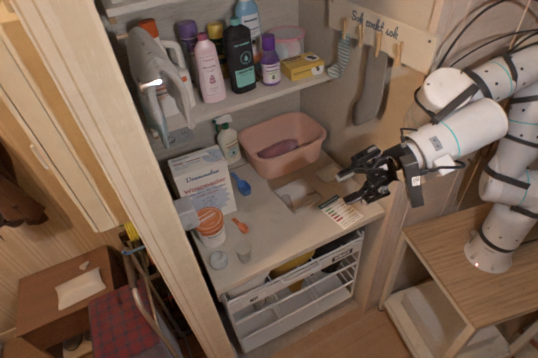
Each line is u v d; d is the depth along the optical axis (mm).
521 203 1027
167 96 1117
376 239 1501
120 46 1183
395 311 1759
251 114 1610
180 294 1020
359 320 1893
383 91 1109
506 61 820
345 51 1154
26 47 555
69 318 1603
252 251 1239
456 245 1341
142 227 794
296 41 1395
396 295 1822
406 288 1988
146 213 774
